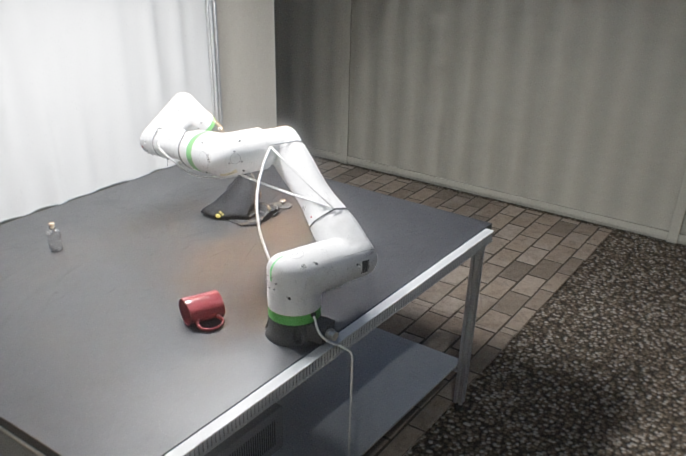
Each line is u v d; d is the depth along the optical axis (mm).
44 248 2391
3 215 2569
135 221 2595
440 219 2668
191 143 2041
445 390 3143
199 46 3038
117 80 2756
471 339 2880
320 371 2873
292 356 1877
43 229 2520
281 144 2056
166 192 2841
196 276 2245
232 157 1964
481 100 4849
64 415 1652
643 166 4441
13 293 2129
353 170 5528
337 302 2124
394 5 4921
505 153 4905
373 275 2275
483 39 4675
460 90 4903
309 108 5657
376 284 2224
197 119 2357
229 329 1983
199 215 2653
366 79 5271
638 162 4448
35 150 2587
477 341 3488
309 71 5518
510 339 3510
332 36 5285
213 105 3178
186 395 1726
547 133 4690
